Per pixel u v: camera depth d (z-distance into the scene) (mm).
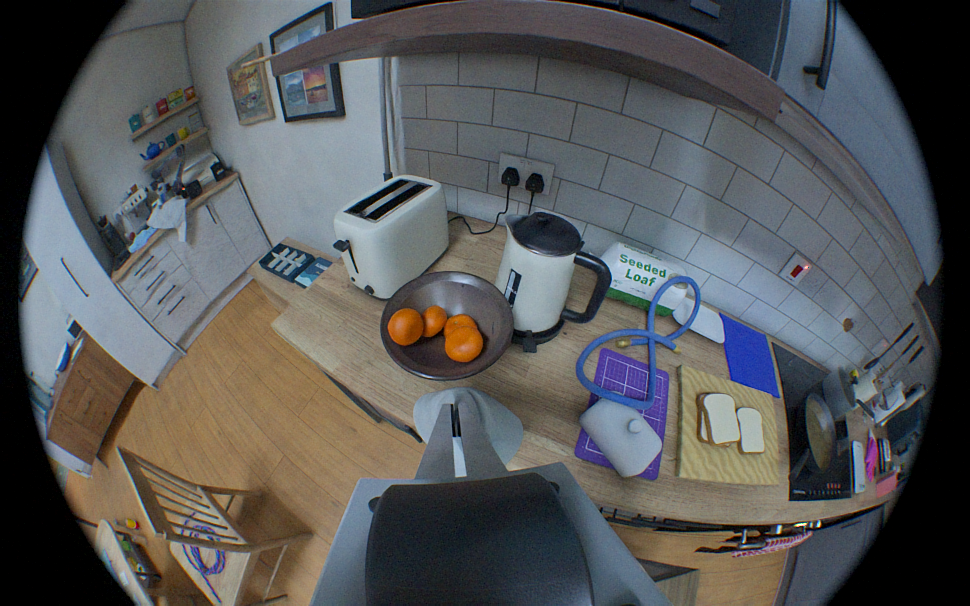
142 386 930
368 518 51
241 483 825
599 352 517
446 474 100
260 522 720
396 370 470
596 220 649
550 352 514
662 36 117
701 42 102
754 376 458
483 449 121
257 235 1686
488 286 431
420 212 521
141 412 799
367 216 478
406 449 1130
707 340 541
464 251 707
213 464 831
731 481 291
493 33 174
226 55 589
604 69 385
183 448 808
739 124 309
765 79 87
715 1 72
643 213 572
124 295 670
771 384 435
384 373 464
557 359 504
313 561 668
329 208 1132
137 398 846
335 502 901
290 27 458
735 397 412
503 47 302
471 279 441
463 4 156
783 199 336
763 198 370
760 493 262
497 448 255
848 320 312
